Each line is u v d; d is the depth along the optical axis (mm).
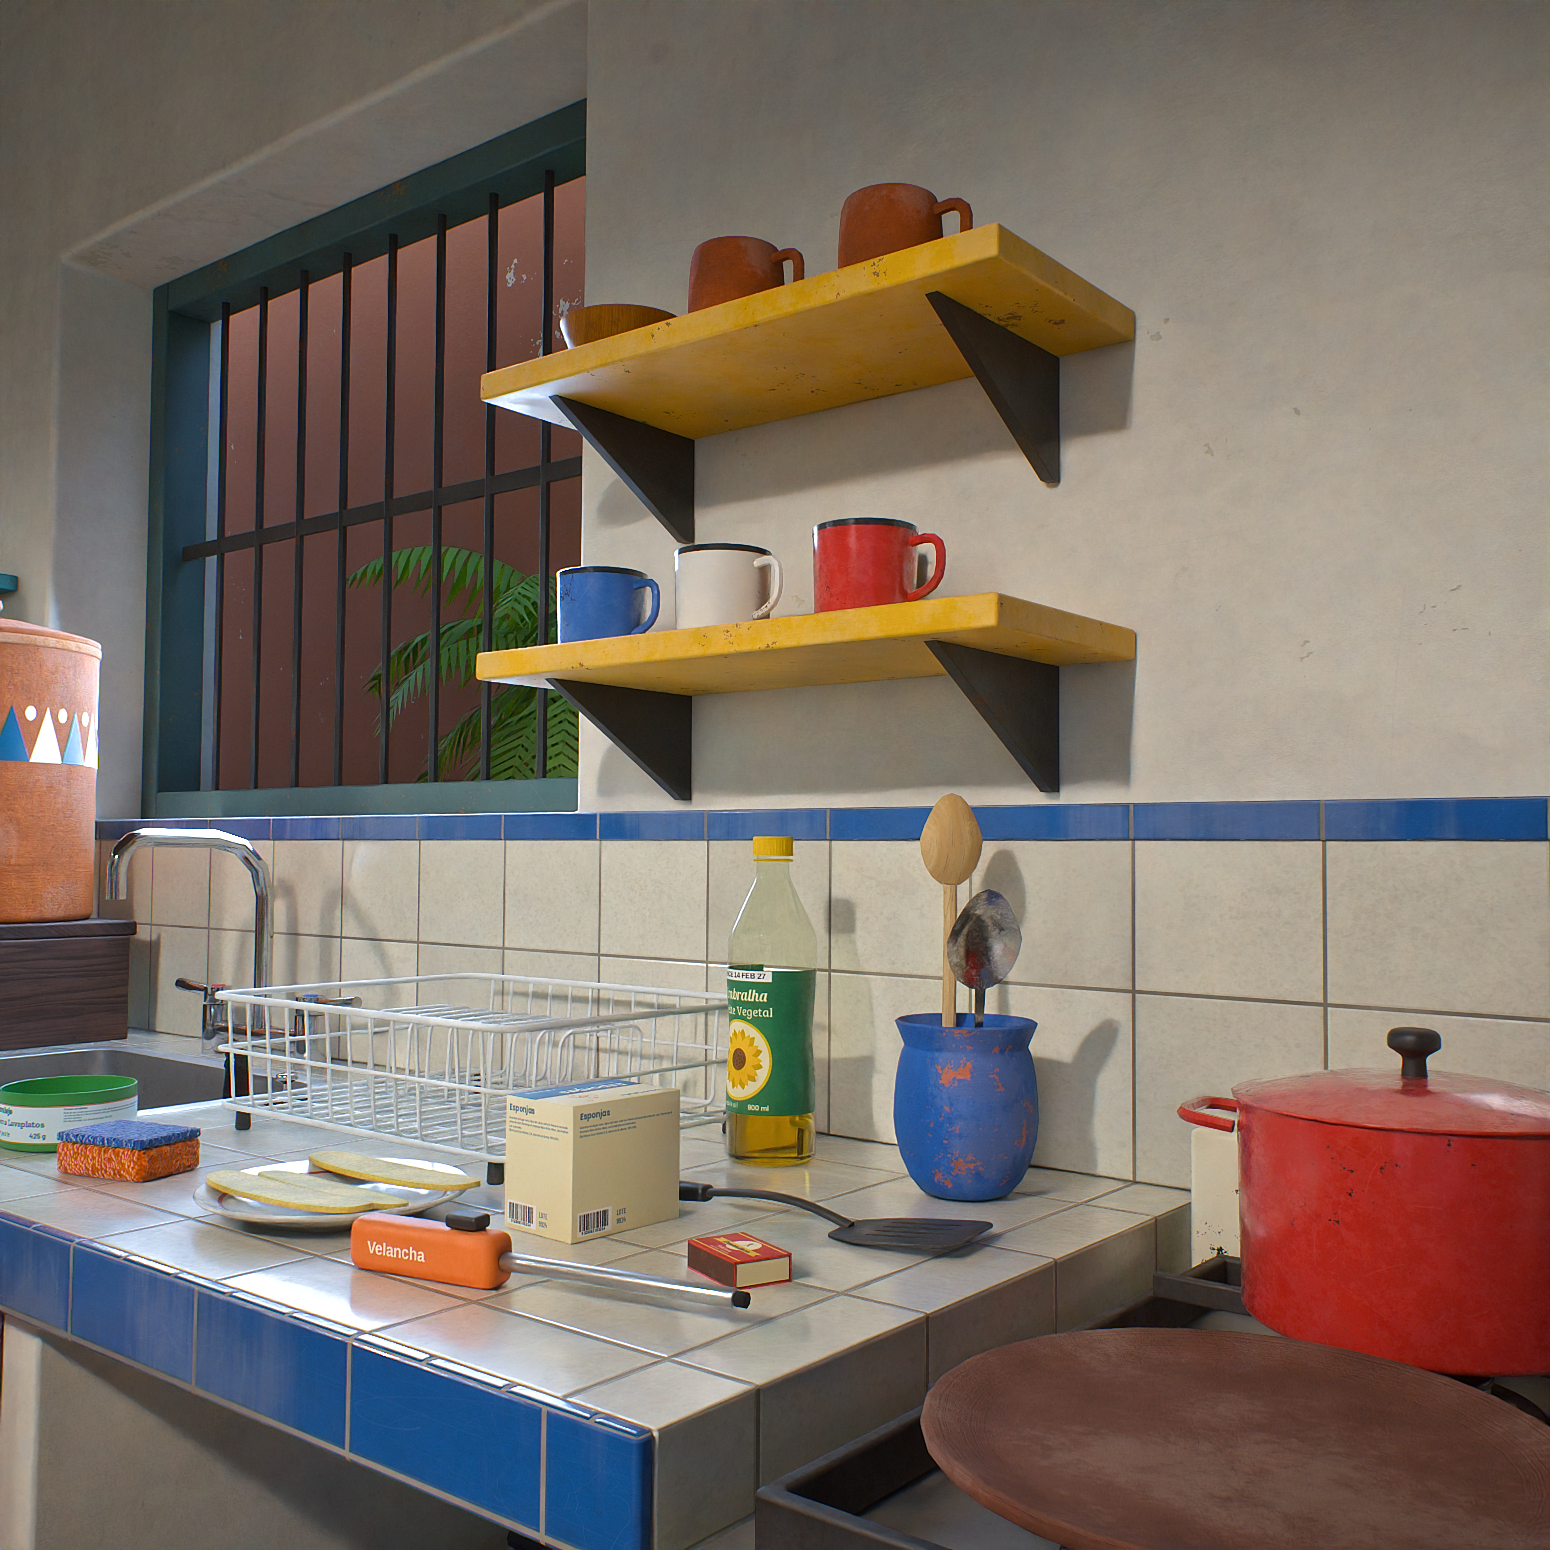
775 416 1434
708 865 1477
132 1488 1125
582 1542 679
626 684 1409
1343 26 1123
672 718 1483
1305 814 1106
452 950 1717
